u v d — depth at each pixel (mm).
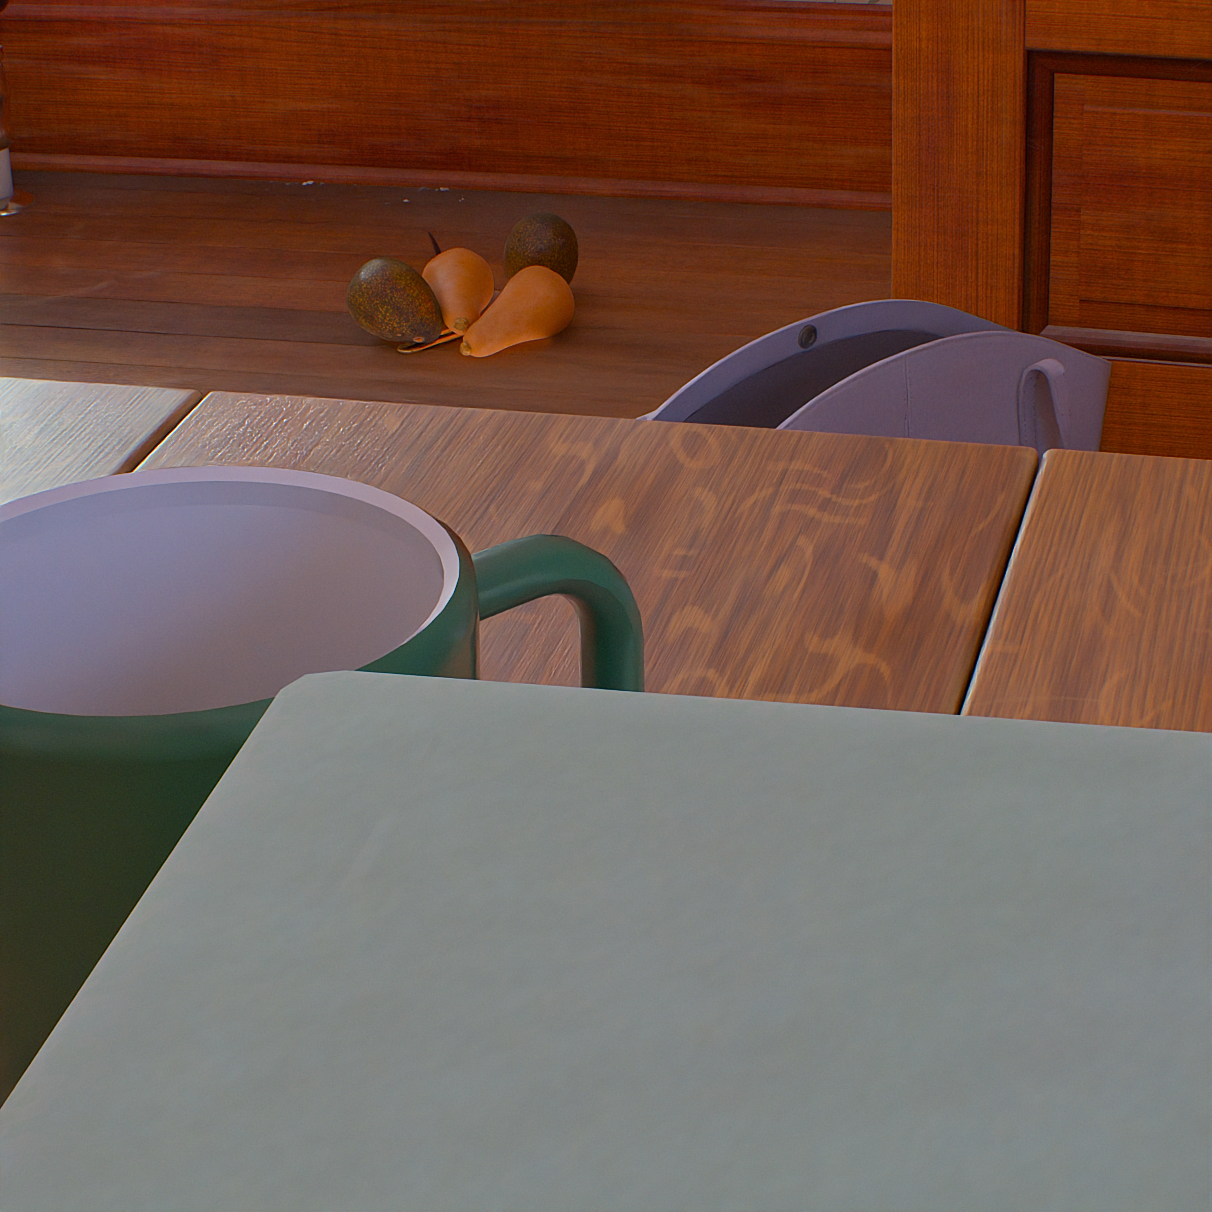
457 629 406
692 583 630
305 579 455
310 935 293
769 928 292
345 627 455
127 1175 259
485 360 2829
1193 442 2200
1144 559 633
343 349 2867
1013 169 2153
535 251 2885
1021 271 2184
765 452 690
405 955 290
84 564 453
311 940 292
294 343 2886
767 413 1965
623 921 294
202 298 3007
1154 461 679
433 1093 269
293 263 3091
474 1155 260
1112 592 620
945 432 1945
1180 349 2179
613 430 705
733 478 678
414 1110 267
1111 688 582
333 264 3083
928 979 283
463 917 295
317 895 300
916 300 2030
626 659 464
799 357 1967
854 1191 254
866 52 3123
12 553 444
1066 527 649
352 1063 273
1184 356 2179
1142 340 2186
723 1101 266
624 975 285
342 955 290
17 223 3241
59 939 397
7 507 443
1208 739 322
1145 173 2134
